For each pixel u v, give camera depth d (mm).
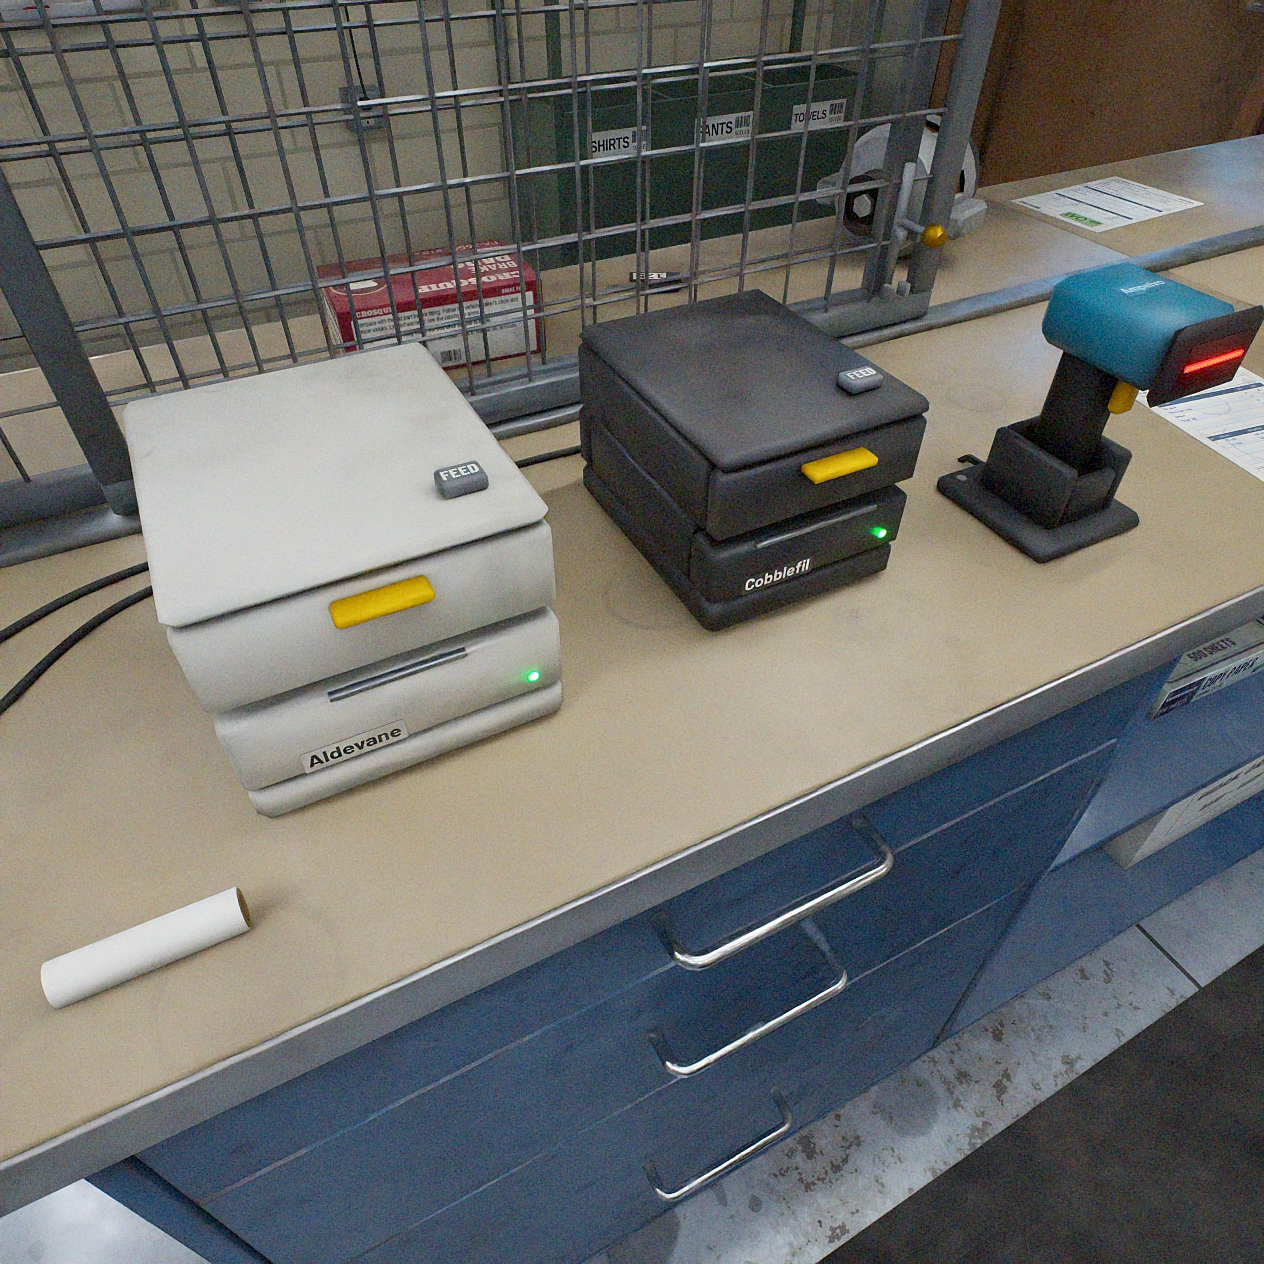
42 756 478
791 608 568
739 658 534
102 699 509
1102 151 2494
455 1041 498
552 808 454
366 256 2722
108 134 491
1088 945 1274
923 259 818
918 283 834
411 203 2687
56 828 444
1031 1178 1152
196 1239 502
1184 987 1348
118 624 556
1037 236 1066
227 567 362
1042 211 1130
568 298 725
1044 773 684
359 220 2650
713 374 519
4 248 494
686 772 471
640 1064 669
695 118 2501
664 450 509
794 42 2898
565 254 2574
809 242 1050
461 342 797
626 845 437
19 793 460
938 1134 1198
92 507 649
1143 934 1412
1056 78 2547
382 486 406
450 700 444
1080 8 2422
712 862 453
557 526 633
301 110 526
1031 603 571
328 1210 564
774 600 545
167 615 345
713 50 2822
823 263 1001
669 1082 735
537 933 413
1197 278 970
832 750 482
